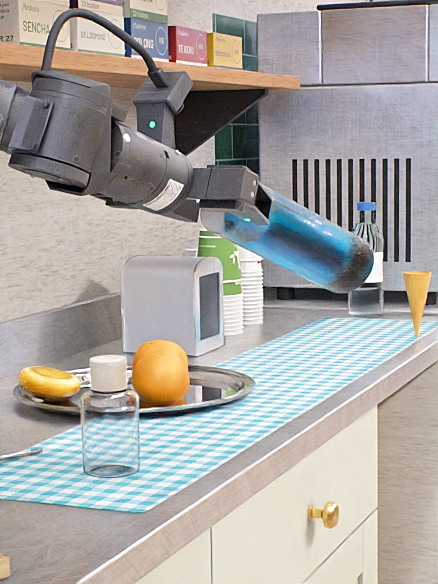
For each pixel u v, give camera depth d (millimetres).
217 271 1942
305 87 2423
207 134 2237
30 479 1217
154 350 1612
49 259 1877
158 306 1894
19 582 936
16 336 1769
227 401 1545
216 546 1209
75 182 908
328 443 1526
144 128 999
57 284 1901
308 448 1420
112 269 2065
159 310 1894
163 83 991
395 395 2313
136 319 1910
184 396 1589
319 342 1996
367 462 1690
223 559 1227
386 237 2404
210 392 1611
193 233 2361
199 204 1006
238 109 2209
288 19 2415
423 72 2334
